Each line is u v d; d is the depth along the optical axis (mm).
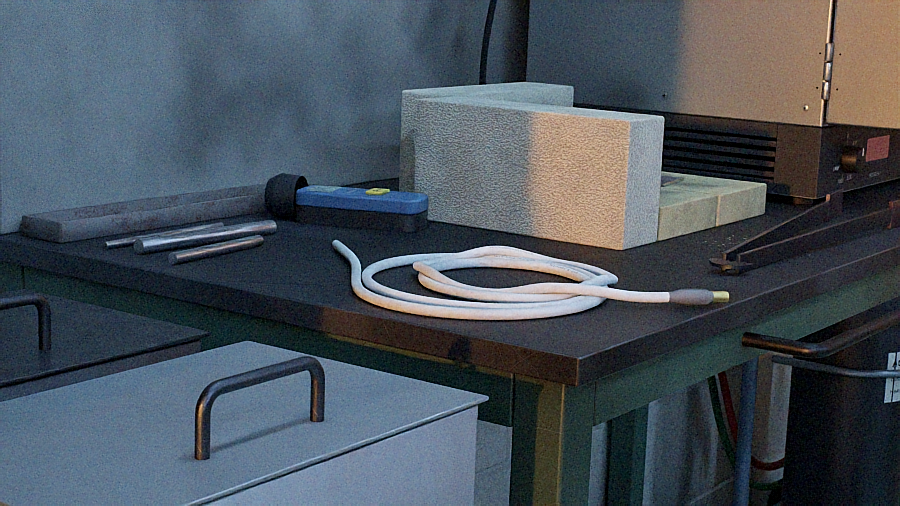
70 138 1337
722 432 2451
